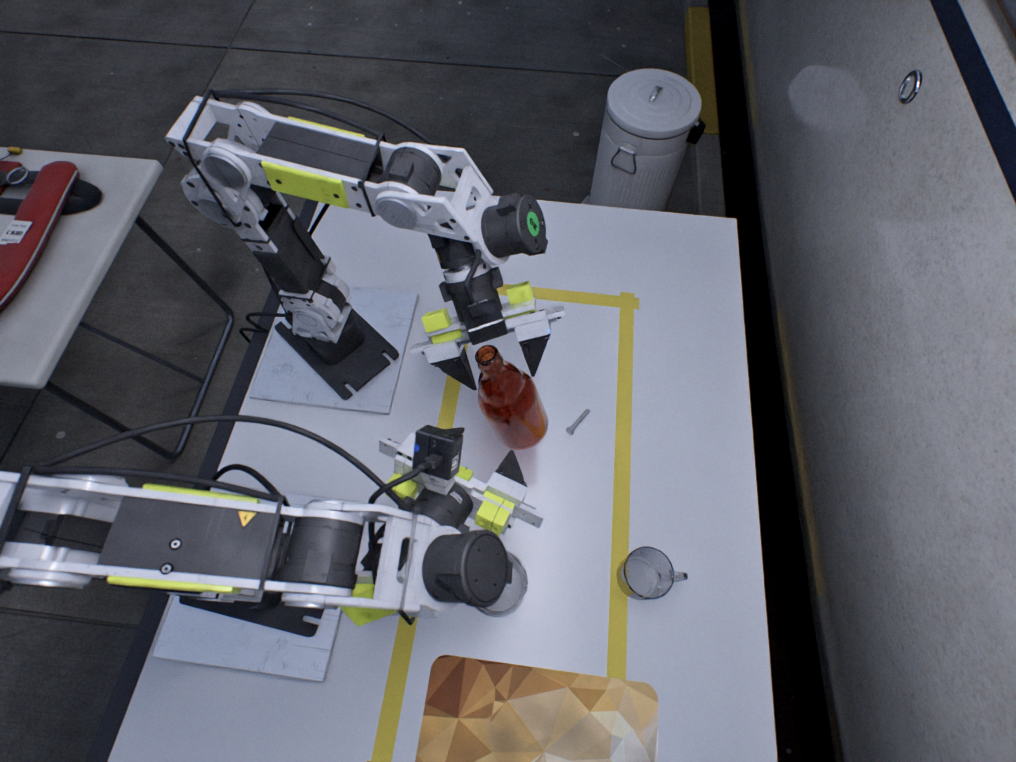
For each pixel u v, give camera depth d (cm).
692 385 93.4
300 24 282.7
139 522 39.5
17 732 144.5
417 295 100.5
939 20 71.5
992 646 57.0
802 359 112.2
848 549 88.5
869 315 83.6
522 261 105.2
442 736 70.7
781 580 307.7
